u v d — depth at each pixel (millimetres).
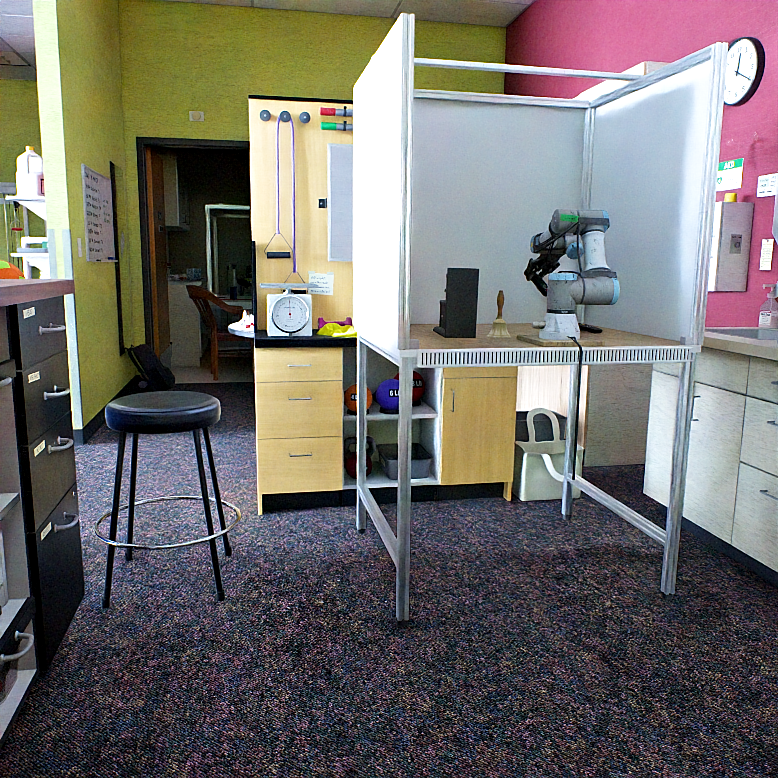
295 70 6140
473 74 6443
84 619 2215
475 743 1663
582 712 1782
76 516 1929
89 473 3732
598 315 2879
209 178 9063
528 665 1991
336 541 2865
